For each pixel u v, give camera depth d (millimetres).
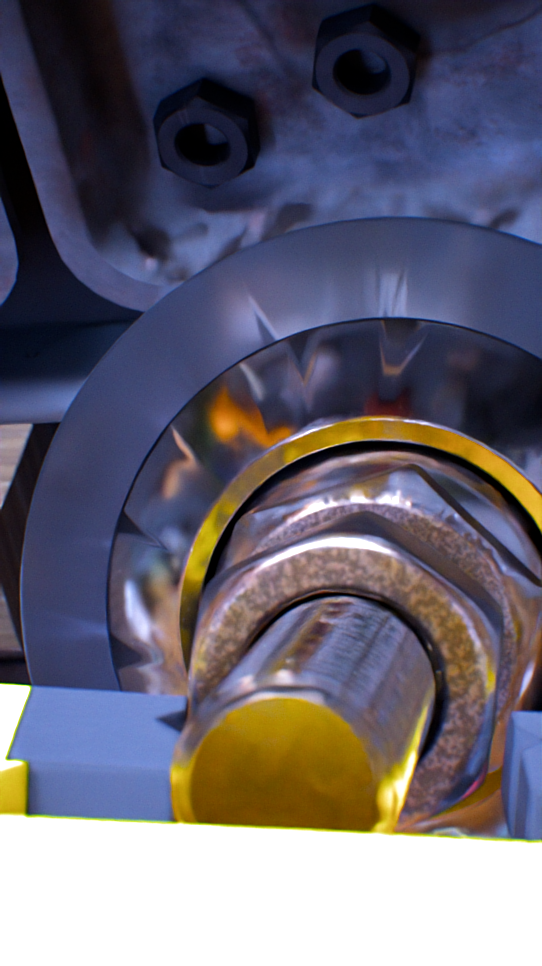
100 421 206
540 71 446
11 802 143
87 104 455
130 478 204
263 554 164
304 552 161
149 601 199
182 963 96
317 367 198
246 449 195
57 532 207
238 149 458
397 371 196
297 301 203
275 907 101
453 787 161
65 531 207
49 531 208
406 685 146
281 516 181
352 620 152
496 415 194
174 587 196
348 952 97
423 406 193
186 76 459
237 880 103
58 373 498
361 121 459
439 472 191
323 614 153
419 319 201
